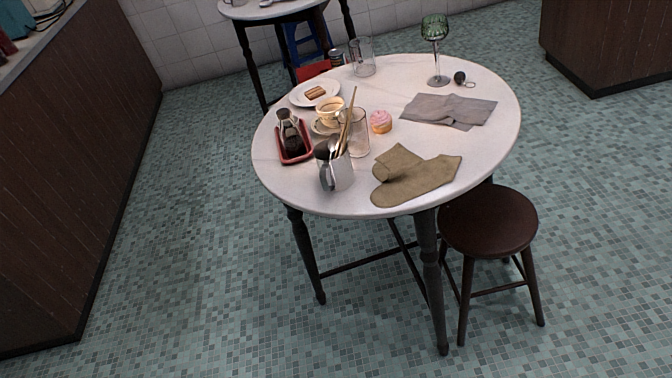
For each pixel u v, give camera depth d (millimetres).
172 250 2128
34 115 1867
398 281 1731
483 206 1329
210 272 1972
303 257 1518
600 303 1499
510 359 1425
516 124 1106
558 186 1918
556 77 2518
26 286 1594
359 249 1891
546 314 1510
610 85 2223
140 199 2488
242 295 1840
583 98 2328
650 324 1414
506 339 1475
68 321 1757
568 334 1445
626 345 1383
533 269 1325
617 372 1332
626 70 2178
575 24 2241
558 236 1730
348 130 1031
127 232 2298
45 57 2042
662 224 1673
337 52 2040
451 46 3045
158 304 1899
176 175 2589
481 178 1000
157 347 1739
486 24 3178
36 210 1739
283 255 1956
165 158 2751
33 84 1911
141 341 1776
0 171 1610
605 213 1764
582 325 1457
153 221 2320
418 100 1273
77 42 2345
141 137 2805
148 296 1944
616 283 1539
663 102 2175
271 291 1824
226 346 1678
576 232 1727
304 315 1707
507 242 1216
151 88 3158
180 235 2195
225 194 2361
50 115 1971
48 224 1785
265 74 3329
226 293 1866
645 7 1973
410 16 3373
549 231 1756
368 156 1135
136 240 2237
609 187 1856
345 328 1629
